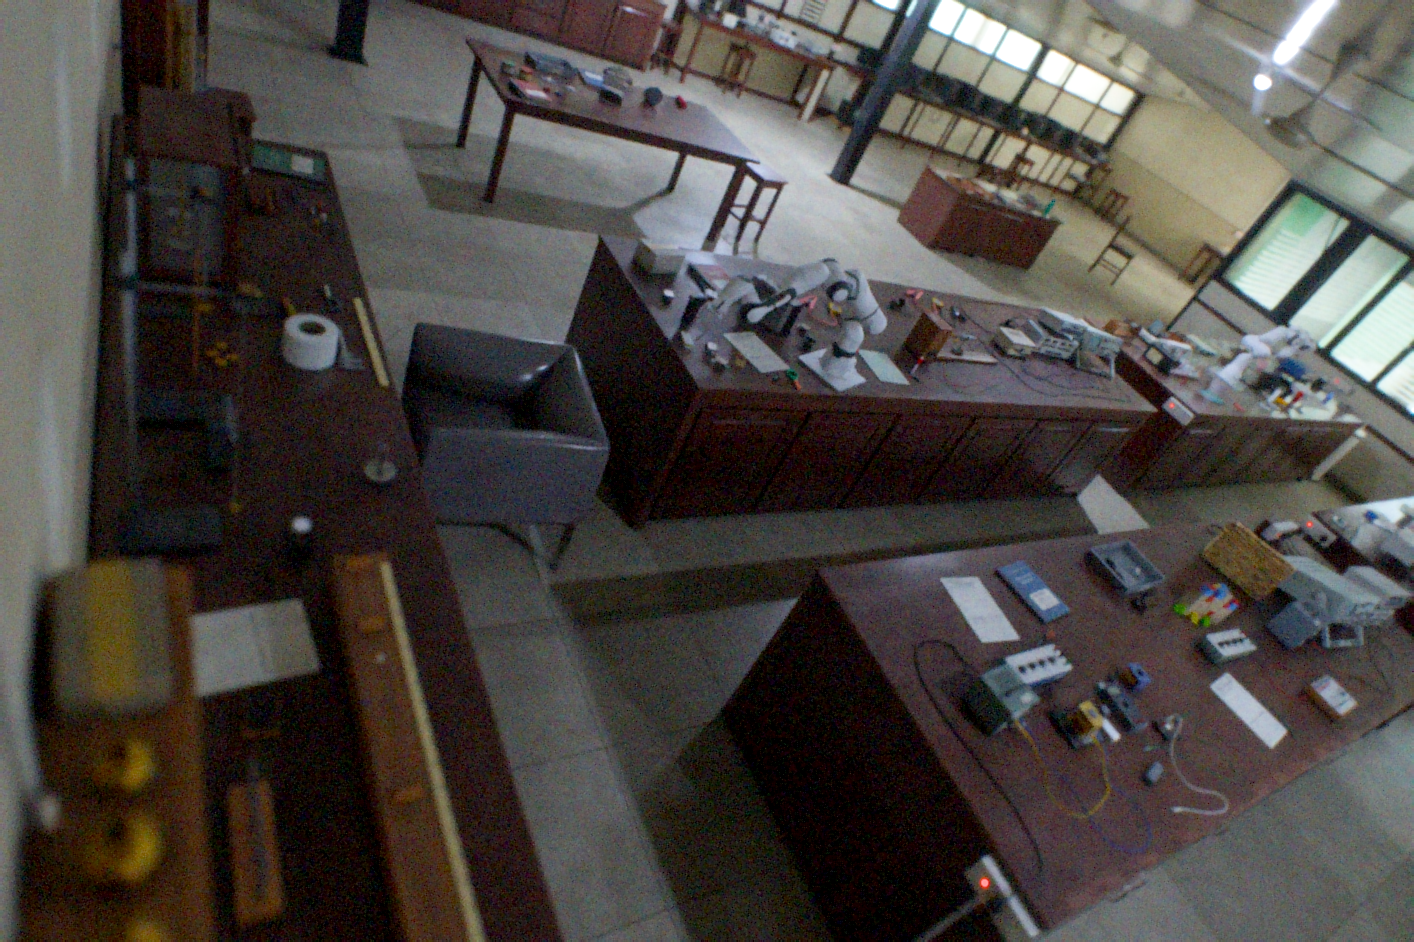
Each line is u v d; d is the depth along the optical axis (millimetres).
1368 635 3945
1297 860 4059
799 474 4203
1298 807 4393
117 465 2012
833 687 2770
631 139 6073
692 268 4216
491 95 7613
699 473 3821
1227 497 7505
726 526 4228
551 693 3065
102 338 2304
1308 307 11696
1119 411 5376
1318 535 5363
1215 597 3552
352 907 1510
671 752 3083
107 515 1901
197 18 4186
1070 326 5437
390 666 1793
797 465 4137
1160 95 15486
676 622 3589
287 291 2797
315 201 3304
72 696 984
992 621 2989
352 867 1560
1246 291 10437
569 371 3426
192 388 2298
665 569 3810
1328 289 11671
